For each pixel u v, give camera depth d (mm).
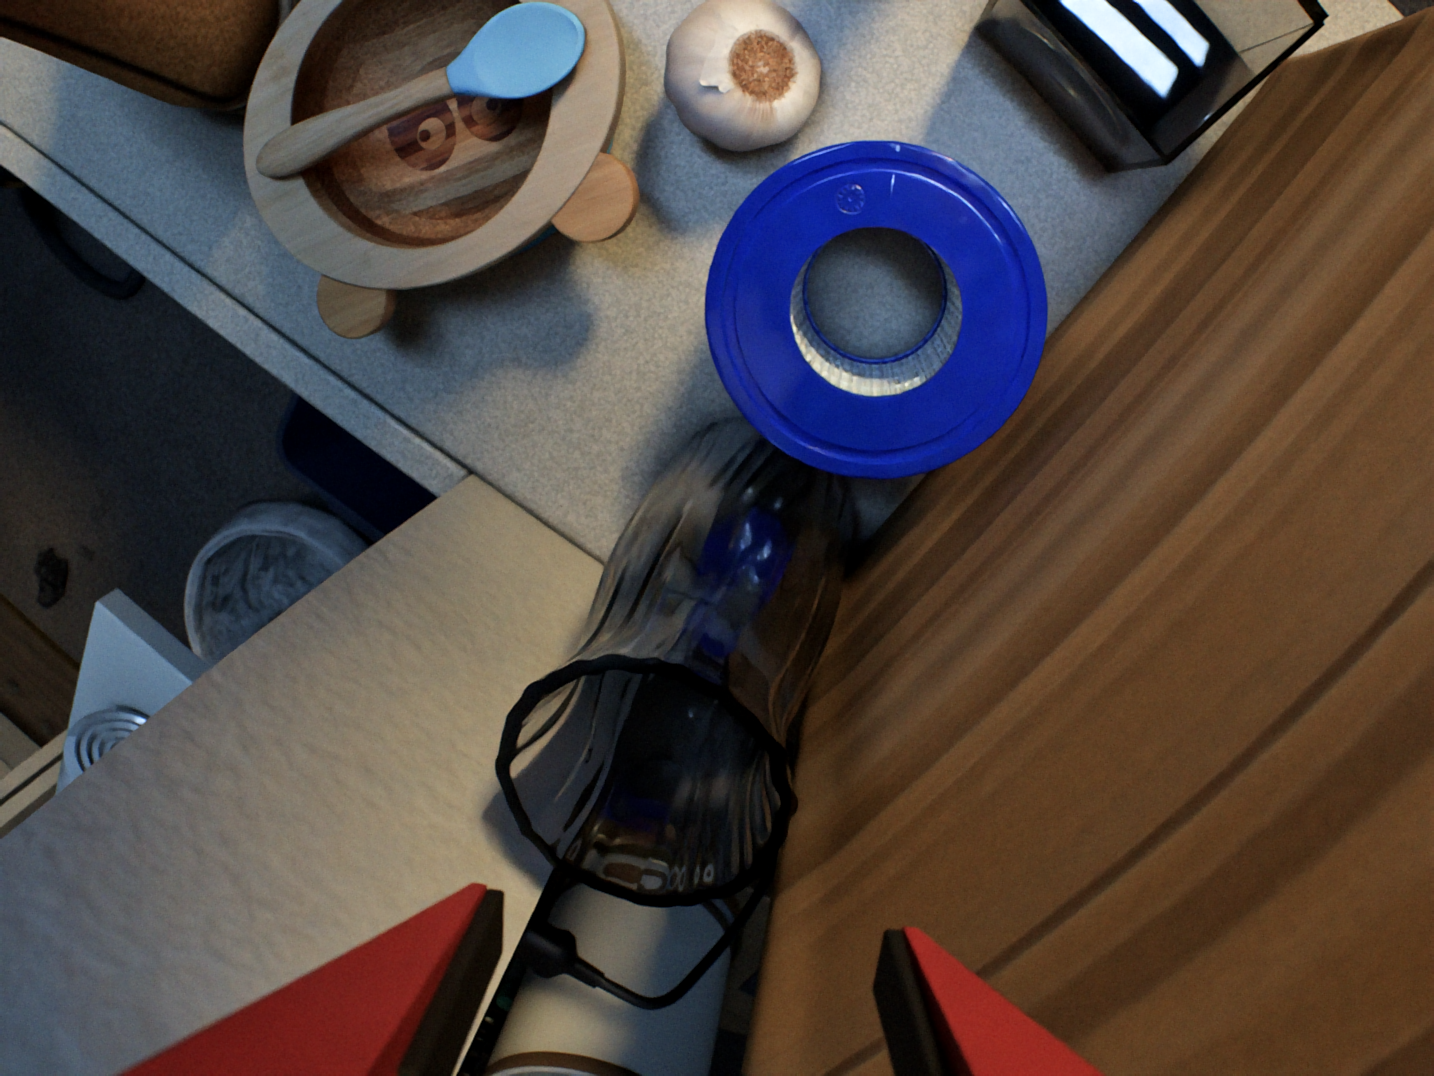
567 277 362
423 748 255
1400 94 185
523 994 477
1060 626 187
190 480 1478
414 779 244
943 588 266
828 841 215
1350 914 80
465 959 78
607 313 365
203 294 384
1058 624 188
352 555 1033
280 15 307
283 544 1273
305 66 293
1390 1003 68
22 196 1295
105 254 1347
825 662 317
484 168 333
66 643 1670
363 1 289
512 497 400
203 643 1110
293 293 379
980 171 327
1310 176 209
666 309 362
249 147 304
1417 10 966
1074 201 326
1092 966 111
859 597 339
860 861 193
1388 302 143
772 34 285
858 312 353
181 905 168
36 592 1636
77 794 169
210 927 169
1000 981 125
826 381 283
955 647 229
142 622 395
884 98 322
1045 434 276
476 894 89
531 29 272
